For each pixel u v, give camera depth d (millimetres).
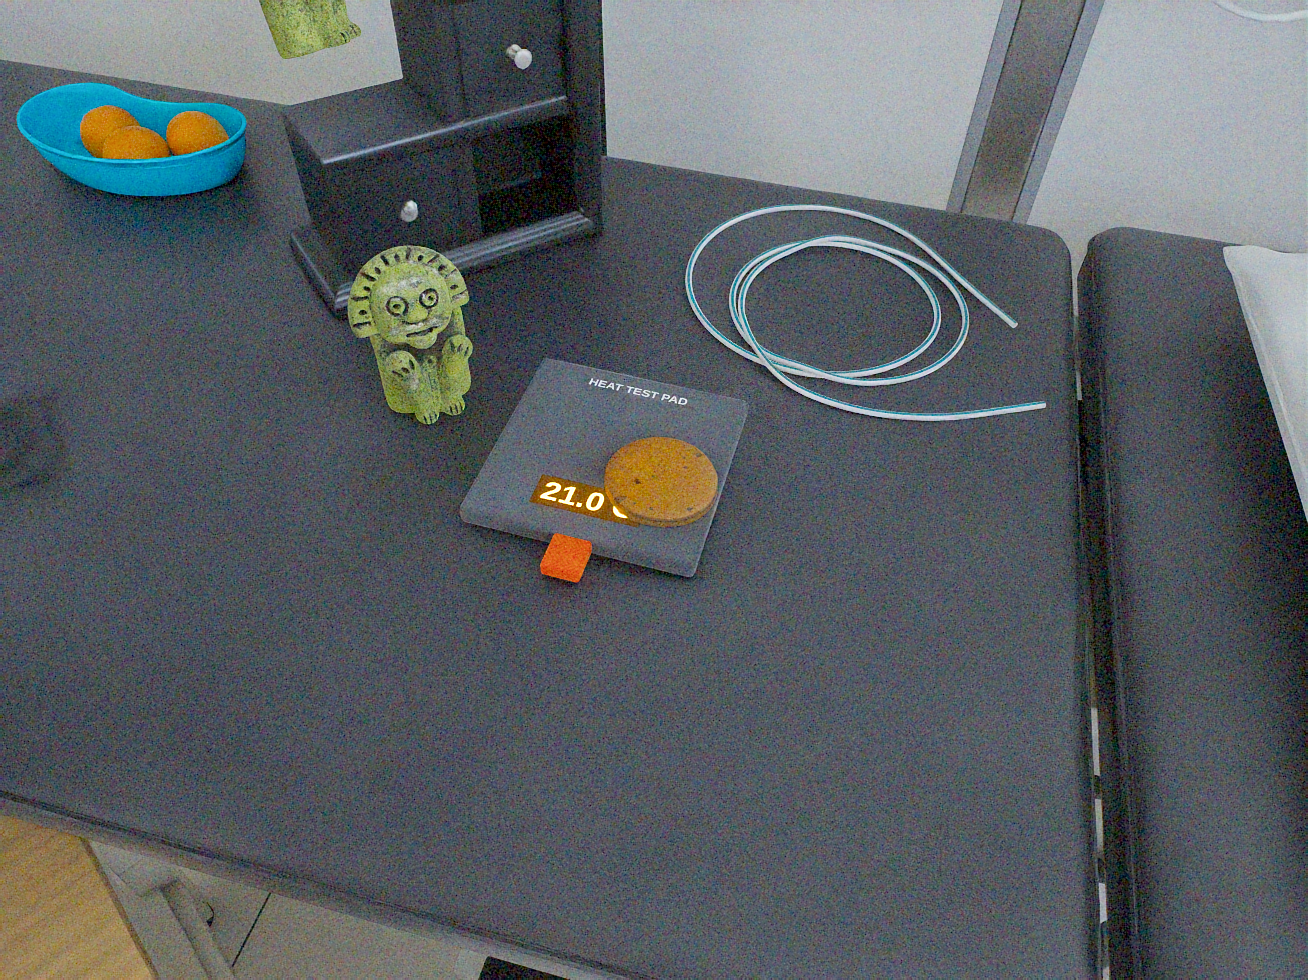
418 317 611
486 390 692
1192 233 942
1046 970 445
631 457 618
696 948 447
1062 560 604
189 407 673
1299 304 657
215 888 1145
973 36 863
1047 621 574
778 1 883
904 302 771
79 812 491
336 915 1129
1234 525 609
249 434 657
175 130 826
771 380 707
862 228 838
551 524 591
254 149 895
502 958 487
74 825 507
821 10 879
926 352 730
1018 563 601
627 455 619
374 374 700
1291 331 648
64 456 638
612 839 478
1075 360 754
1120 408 683
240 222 819
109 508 609
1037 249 827
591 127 752
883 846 480
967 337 744
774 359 715
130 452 642
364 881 467
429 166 720
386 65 1028
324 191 697
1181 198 920
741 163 1007
